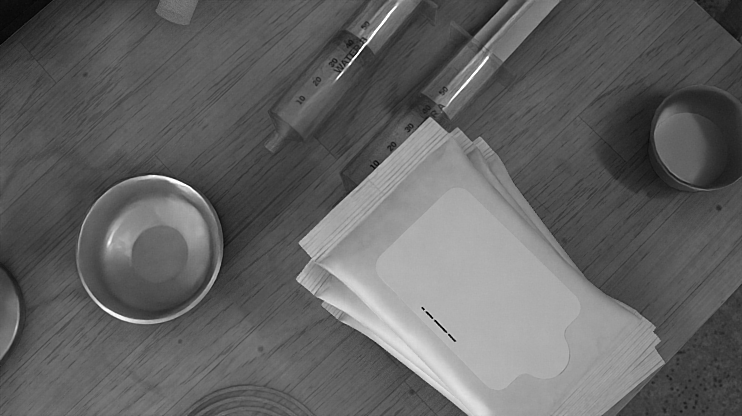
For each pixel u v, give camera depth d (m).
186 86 0.619
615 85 0.606
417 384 0.573
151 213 0.592
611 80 0.606
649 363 0.510
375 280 0.470
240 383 0.578
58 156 0.613
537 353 0.455
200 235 0.586
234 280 0.591
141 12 0.631
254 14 0.627
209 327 0.585
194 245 0.587
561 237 0.587
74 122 0.617
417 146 0.494
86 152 0.613
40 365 0.585
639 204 0.589
